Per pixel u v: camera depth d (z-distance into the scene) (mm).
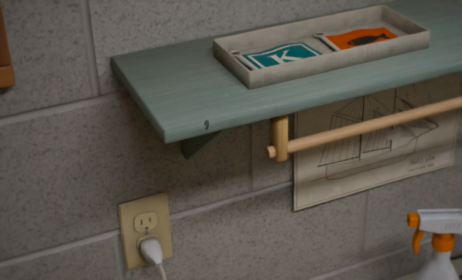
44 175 929
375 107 1098
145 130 960
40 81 870
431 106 900
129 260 1040
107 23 871
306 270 1207
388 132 1133
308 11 978
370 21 950
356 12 935
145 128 959
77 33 861
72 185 953
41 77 868
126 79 836
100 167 958
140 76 837
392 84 828
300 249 1179
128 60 875
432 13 977
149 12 886
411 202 1237
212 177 1040
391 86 829
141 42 900
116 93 922
